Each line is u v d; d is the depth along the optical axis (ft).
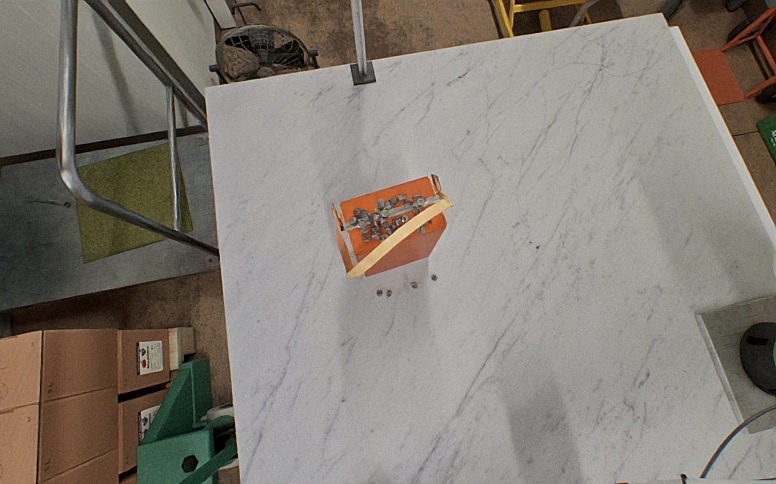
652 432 2.605
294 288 2.796
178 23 4.595
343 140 3.127
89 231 4.709
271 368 2.646
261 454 2.504
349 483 2.474
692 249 2.961
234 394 2.595
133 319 5.031
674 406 2.654
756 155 5.941
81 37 3.730
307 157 3.077
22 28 3.514
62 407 2.977
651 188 3.089
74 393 3.111
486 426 2.586
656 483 1.544
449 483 2.490
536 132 3.196
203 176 4.959
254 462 2.490
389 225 1.908
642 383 2.688
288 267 2.836
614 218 3.012
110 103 4.696
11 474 2.672
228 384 4.853
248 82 3.247
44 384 2.863
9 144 5.048
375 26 6.389
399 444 2.542
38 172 4.911
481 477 2.504
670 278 2.895
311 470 2.487
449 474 2.503
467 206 3.004
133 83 4.455
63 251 4.650
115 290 4.640
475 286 2.837
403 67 3.330
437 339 2.729
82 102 4.581
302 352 2.680
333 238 2.905
